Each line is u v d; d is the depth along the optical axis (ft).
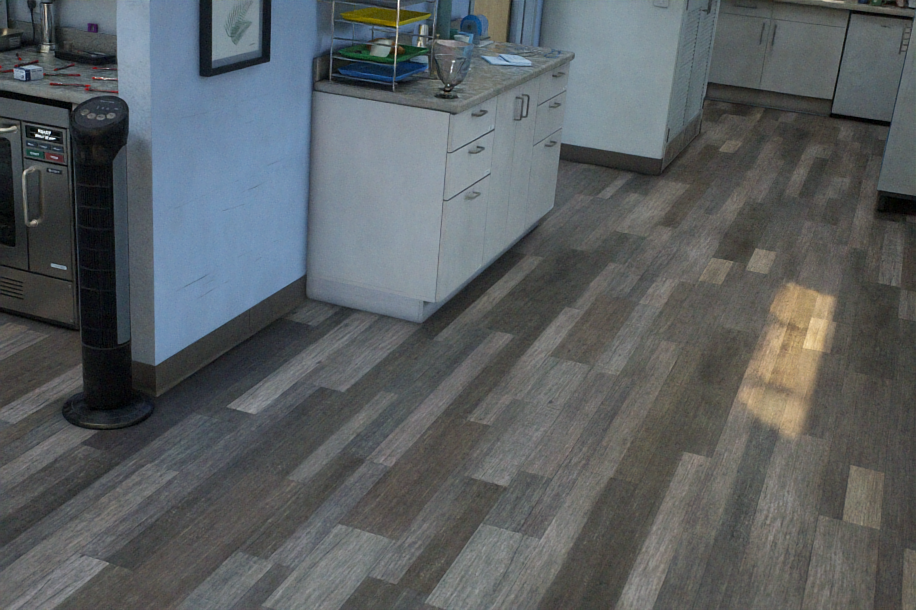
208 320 13.737
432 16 18.324
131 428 12.207
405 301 15.506
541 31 23.912
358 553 10.398
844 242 20.584
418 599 9.834
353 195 15.286
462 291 16.777
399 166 14.913
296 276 15.684
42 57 14.975
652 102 23.549
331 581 9.974
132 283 12.610
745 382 14.573
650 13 23.010
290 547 10.401
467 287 16.946
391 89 14.845
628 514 11.391
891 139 22.195
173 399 12.900
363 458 12.006
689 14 23.562
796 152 27.034
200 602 9.560
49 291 14.308
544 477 11.938
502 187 16.929
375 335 15.026
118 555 10.080
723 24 31.490
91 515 10.624
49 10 15.159
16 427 12.032
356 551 10.425
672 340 15.675
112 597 9.529
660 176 23.924
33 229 14.090
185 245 12.936
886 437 13.438
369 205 15.247
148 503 10.888
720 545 11.000
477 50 18.297
